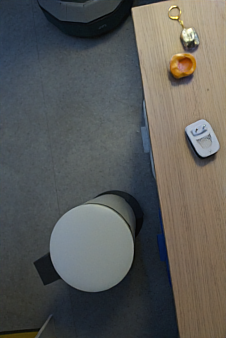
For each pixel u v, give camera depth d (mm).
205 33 656
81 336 1526
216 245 642
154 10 671
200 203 649
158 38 669
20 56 1604
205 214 647
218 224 643
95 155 1541
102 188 1532
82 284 928
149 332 1486
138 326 1493
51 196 1564
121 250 914
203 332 641
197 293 644
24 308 1566
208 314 641
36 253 1566
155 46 669
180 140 657
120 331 1503
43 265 966
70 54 1571
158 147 662
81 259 926
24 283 1569
